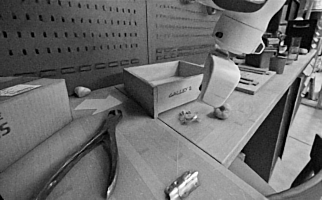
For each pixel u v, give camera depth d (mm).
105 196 210
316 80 3746
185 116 395
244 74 768
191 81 457
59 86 340
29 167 255
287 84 682
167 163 262
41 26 439
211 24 1055
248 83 609
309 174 542
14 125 260
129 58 658
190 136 330
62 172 232
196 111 436
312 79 2572
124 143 307
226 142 314
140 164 259
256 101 504
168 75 695
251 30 241
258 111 440
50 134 325
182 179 233
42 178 236
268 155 1032
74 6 483
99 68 574
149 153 283
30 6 416
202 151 289
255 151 1096
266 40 1196
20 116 268
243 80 670
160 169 250
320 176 357
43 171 248
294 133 1748
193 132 344
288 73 865
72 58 507
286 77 785
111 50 595
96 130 347
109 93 554
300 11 2974
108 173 243
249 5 196
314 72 3165
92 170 248
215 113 397
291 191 332
